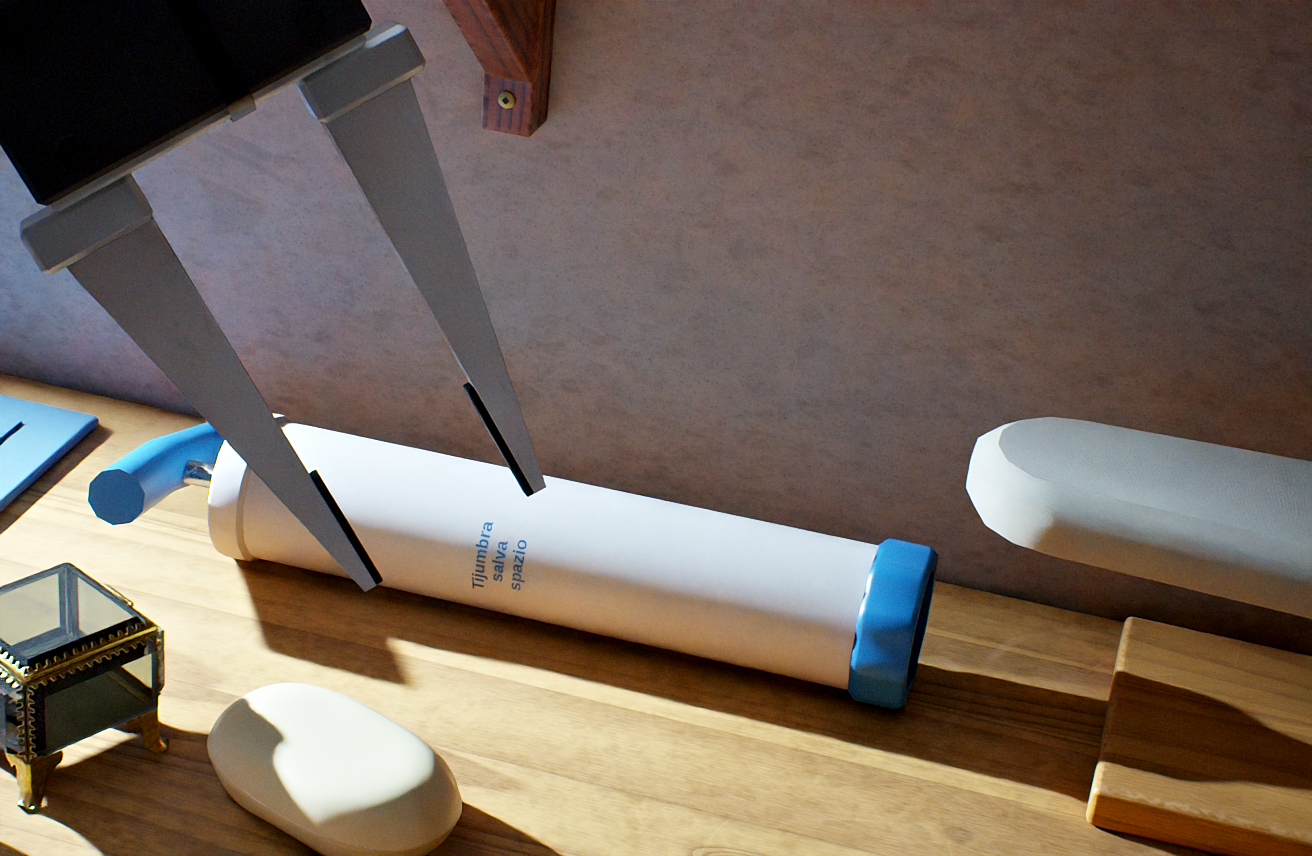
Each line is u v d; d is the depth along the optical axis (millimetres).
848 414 900
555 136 882
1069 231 842
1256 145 809
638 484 940
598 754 792
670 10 847
